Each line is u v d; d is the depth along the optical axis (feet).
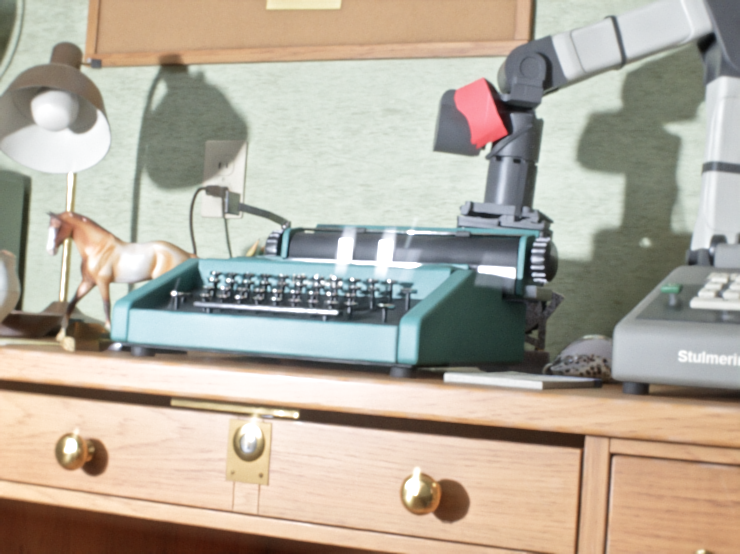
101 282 5.165
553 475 3.397
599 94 5.697
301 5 6.268
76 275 6.752
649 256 5.569
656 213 5.567
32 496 4.057
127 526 4.919
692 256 5.037
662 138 5.575
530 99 4.832
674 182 5.544
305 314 4.018
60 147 5.710
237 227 6.384
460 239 4.502
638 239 5.592
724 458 3.224
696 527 3.242
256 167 6.360
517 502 3.431
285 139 6.305
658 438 3.216
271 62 6.336
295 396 3.618
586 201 5.693
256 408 3.835
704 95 5.512
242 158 6.374
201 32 6.489
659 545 3.276
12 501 4.306
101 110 5.403
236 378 3.695
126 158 6.668
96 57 6.713
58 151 5.703
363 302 4.106
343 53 6.145
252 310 3.963
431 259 4.507
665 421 3.207
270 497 3.723
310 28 6.245
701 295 3.660
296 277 4.205
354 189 6.143
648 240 5.575
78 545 4.644
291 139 6.292
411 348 3.700
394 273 4.156
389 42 6.075
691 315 3.595
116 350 4.465
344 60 6.178
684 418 3.189
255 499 3.742
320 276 4.176
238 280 4.373
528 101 4.836
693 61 5.539
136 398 4.943
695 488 3.249
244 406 3.852
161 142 6.589
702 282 3.913
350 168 6.158
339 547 5.800
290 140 6.294
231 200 4.481
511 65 4.858
